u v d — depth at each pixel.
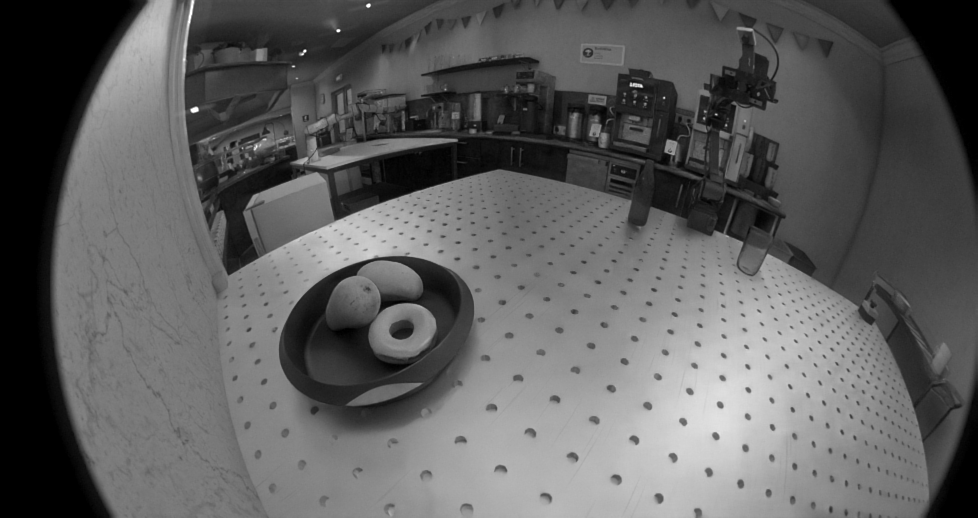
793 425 0.218
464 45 2.459
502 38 2.196
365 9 1.882
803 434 0.201
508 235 0.630
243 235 2.070
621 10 1.453
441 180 2.898
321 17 1.648
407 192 2.876
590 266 0.535
